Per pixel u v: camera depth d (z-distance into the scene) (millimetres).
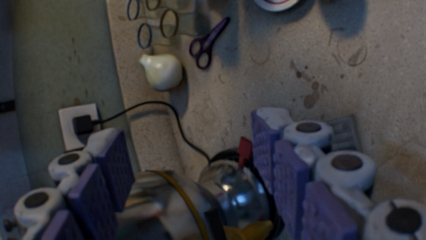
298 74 411
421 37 259
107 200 81
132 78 644
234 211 444
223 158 545
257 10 444
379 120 328
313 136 78
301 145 75
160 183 377
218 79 540
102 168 87
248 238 307
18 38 494
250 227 321
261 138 95
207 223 292
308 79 401
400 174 311
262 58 456
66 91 555
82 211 65
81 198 64
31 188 468
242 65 491
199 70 576
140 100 646
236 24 483
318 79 389
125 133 623
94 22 621
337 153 66
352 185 55
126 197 100
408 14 265
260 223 329
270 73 450
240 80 500
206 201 385
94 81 600
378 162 336
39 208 55
